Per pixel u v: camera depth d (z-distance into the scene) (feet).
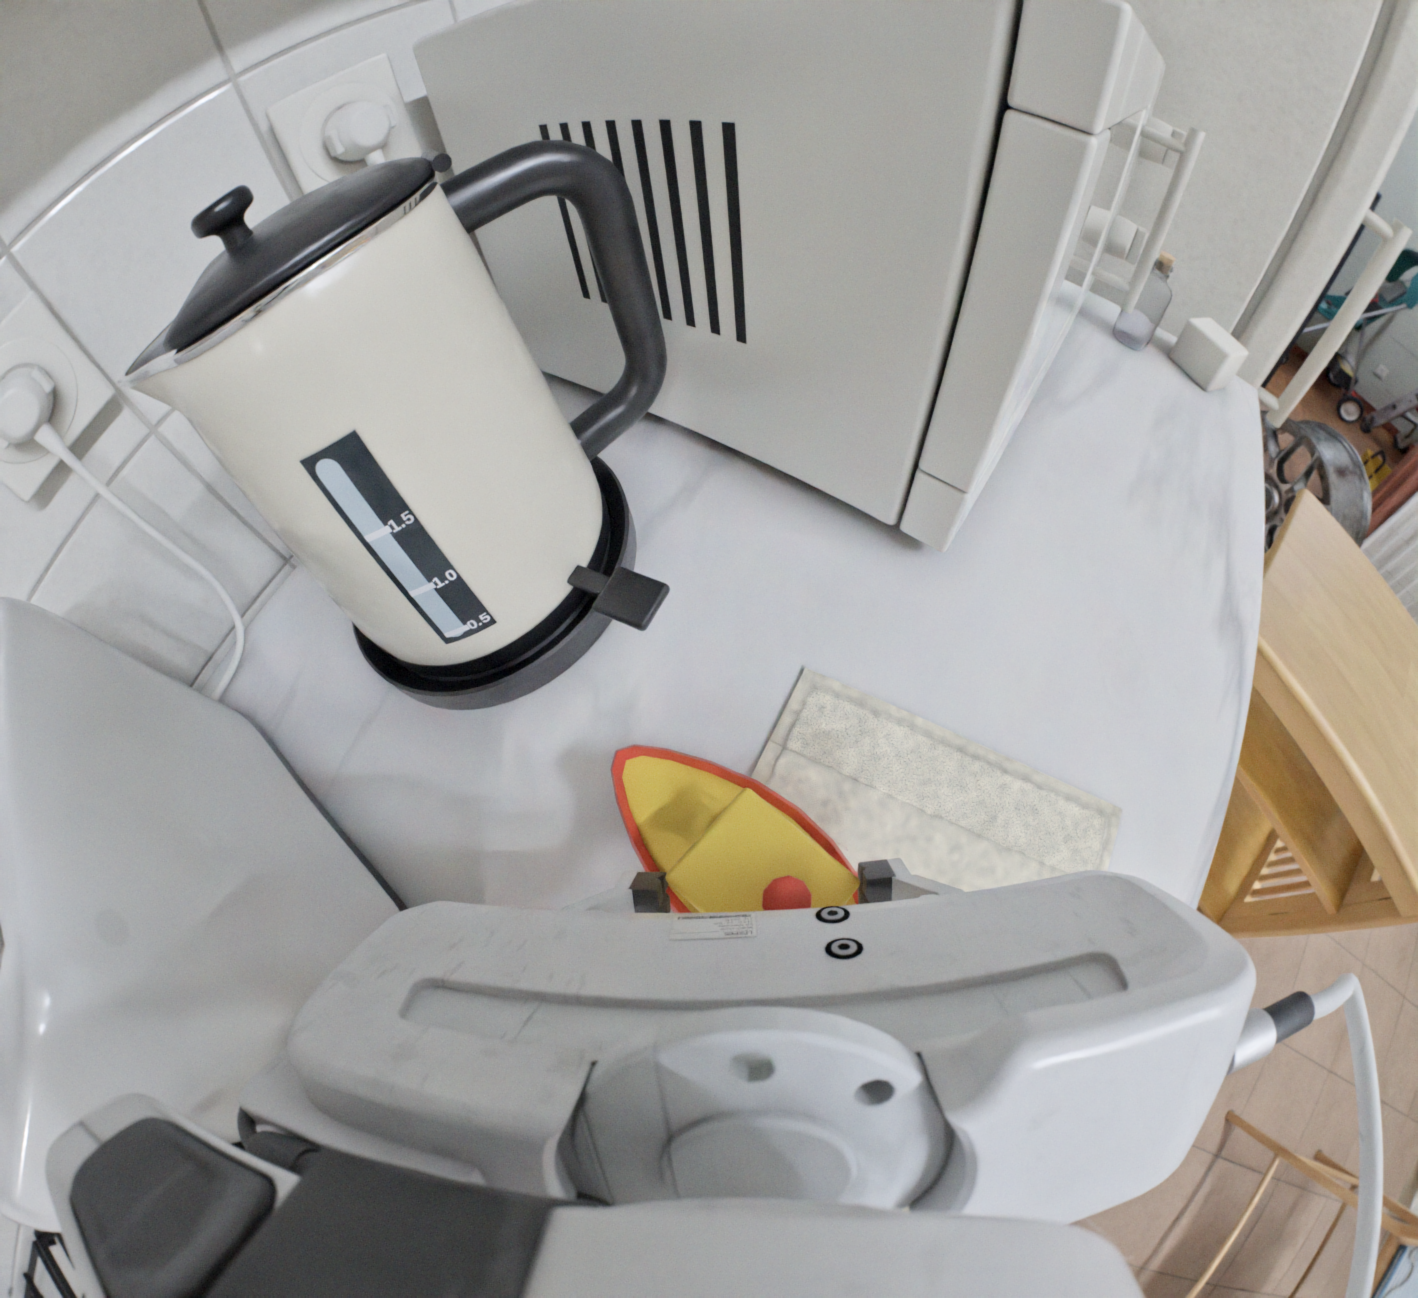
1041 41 0.234
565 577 0.821
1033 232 0.405
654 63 0.427
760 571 0.970
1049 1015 0.199
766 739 0.842
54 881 0.198
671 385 0.985
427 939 0.358
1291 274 0.900
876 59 0.328
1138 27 0.205
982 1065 0.192
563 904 0.748
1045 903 0.360
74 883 0.217
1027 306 0.479
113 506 0.615
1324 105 0.415
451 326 0.475
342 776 0.844
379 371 0.430
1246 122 0.643
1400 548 3.355
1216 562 0.940
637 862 0.772
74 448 0.489
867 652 0.894
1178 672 0.841
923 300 0.556
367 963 0.311
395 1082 0.204
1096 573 0.938
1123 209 1.161
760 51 0.369
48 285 0.294
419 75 0.609
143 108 0.245
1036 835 0.742
